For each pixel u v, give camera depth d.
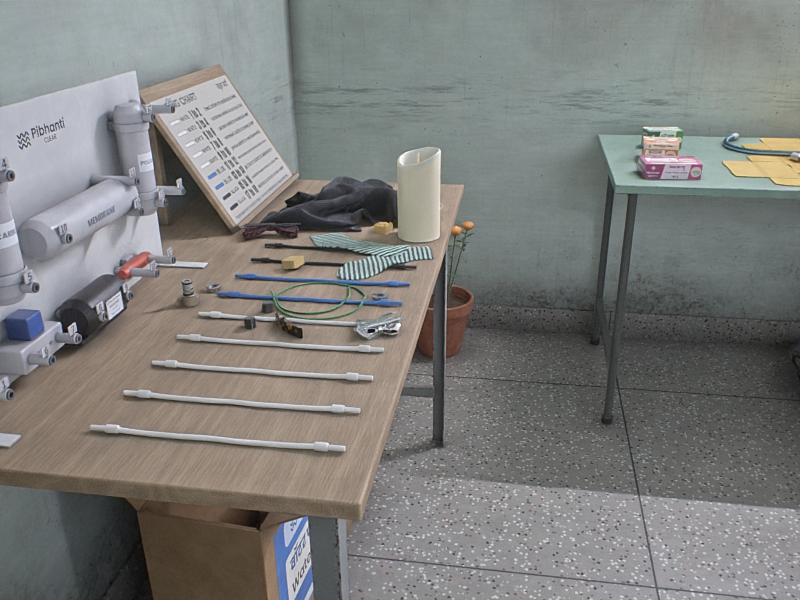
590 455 2.199
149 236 1.426
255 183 1.810
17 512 1.309
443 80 2.618
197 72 1.813
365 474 0.866
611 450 2.220
